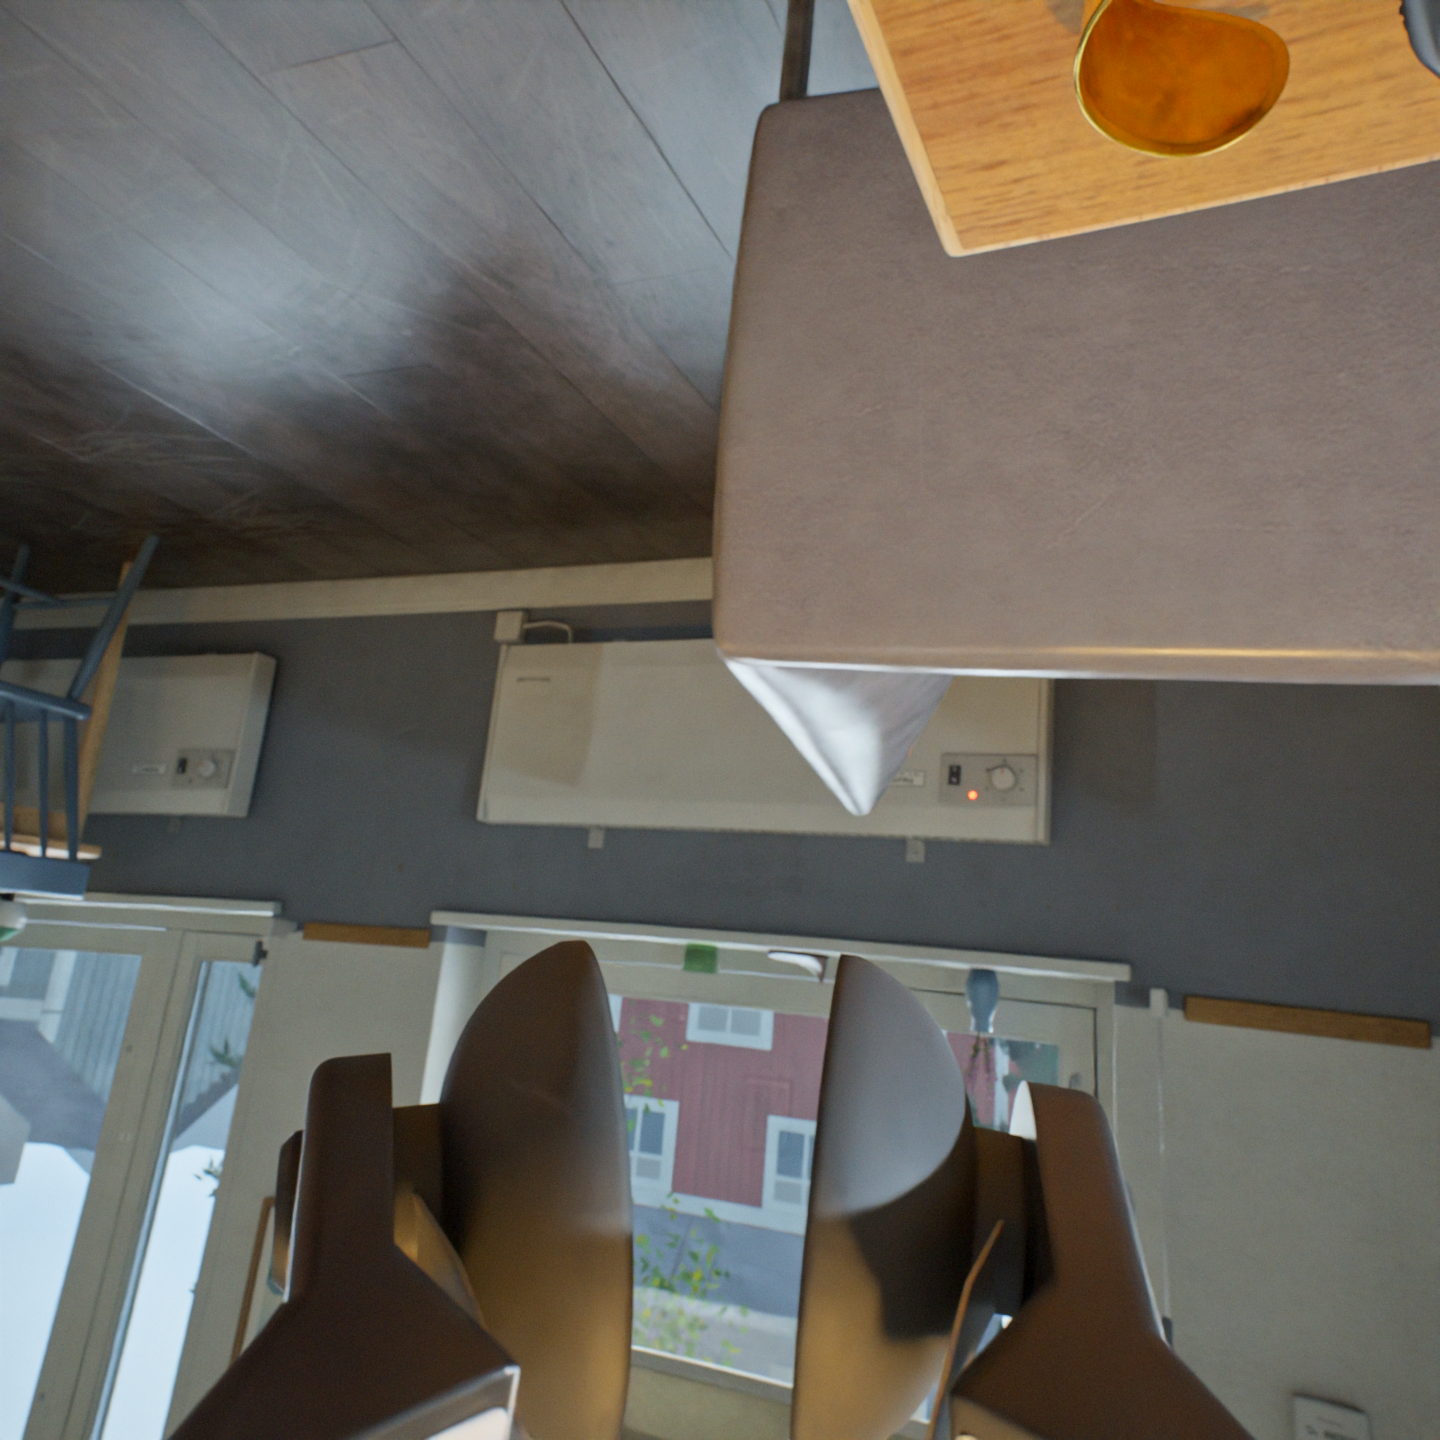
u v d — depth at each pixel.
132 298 1.947
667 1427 2.306
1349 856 2.130
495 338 1.931
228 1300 2.796
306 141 1.539
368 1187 0.091
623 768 2.624
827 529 0.852
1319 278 0.806
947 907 2.369
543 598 2.929
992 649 0.812
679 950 2.735
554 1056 0.099
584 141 1.479
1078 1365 0.080
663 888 2.621
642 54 1.342
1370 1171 2.016
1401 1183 1.998
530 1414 0.098
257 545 3.006
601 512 2.574
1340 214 0.814
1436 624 0.748
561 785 2.676
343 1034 2.855
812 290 0.898
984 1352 0.081
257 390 2.198
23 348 2.153
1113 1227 0.093
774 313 0.902
